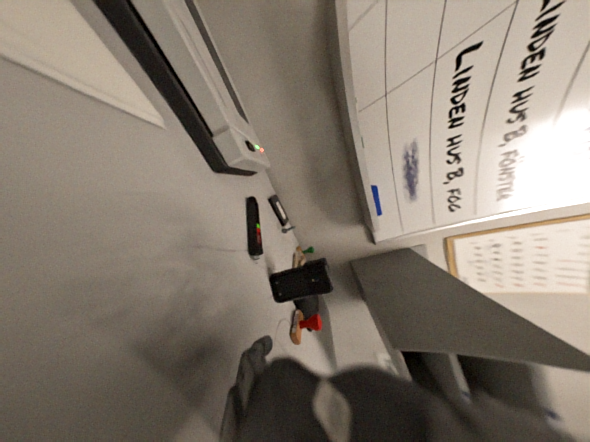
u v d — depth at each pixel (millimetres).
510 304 601
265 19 387
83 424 92
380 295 418
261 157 281
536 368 271
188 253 150
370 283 468
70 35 144
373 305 399
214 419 138
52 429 87
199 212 178
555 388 710
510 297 590
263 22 388
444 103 393
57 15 144
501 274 550
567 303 574
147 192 138
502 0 349
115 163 129
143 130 160
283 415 61
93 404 94
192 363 130
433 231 526
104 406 97
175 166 173
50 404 87
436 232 527
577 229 480
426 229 515
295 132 455
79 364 93
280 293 264
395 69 379
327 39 381
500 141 414
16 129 105
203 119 211
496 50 366
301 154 477
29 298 88
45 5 141
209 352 143
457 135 413
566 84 381
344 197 514
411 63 375
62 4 151
